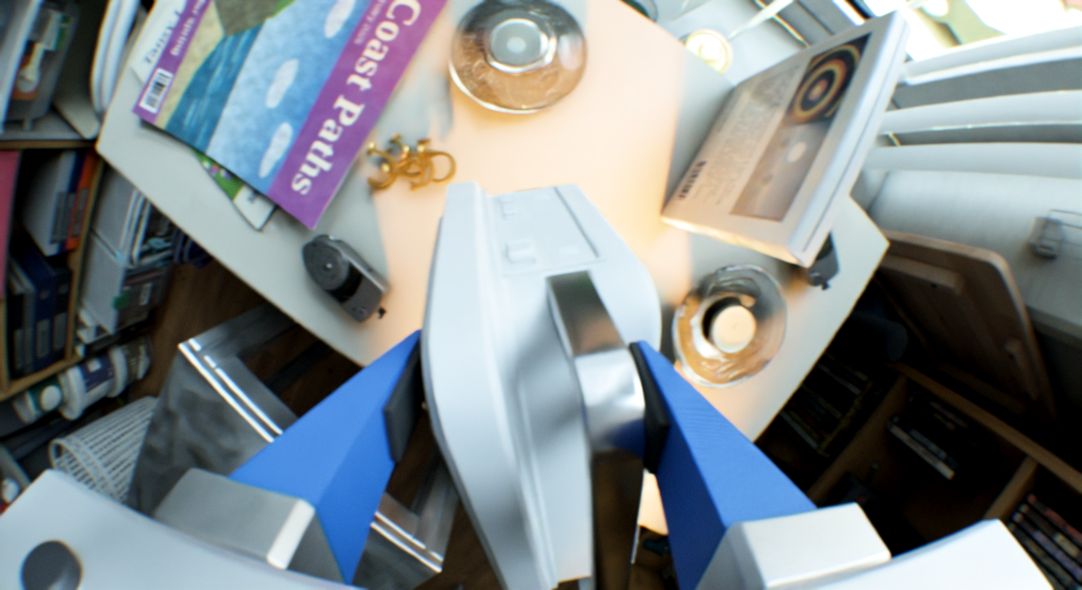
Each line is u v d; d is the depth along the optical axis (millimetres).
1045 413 334
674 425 69
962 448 470
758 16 440
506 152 323
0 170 426
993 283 296
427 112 316
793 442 846
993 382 459
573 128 318
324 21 291
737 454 59
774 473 54
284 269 347
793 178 163
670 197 328
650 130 316
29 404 751
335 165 311
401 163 314
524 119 317
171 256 648
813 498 629
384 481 72
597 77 308
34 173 633
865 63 135
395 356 87
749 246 191
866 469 617
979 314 368
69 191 695
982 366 462
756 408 369
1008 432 331
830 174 139
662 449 73
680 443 65
